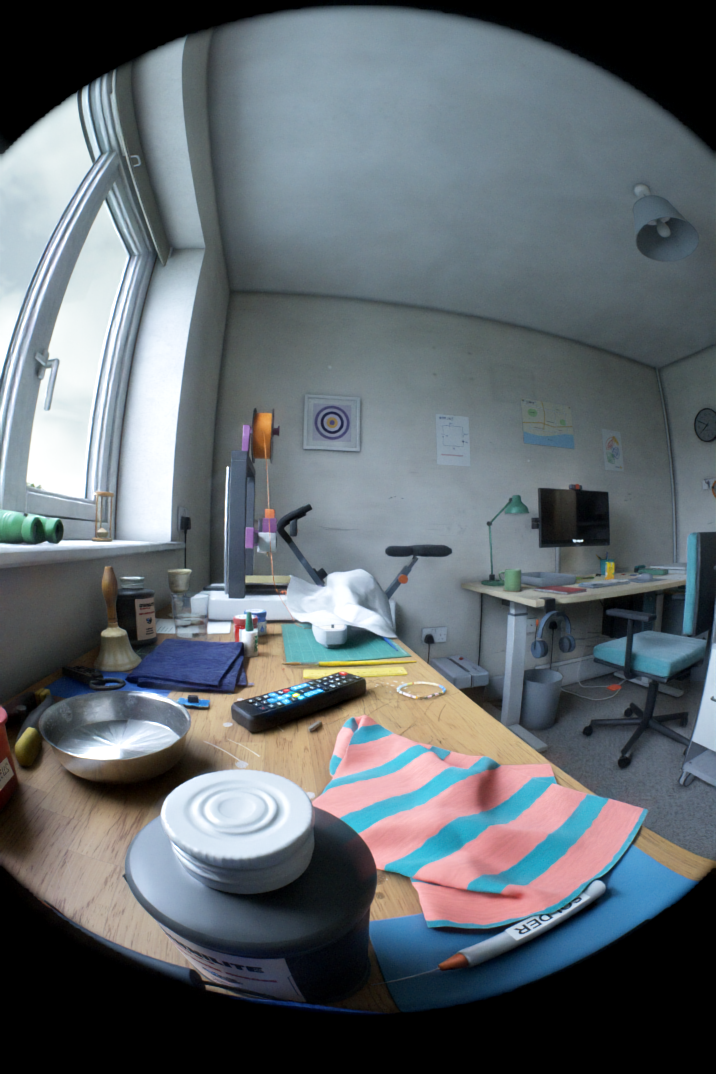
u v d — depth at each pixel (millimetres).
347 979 66
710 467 2191
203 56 449
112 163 654
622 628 1858
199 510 1653
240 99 755
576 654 2277
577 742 1488
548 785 252
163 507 1209
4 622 360
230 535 924
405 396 2160
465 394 2234
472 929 115
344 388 2096
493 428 2253
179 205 1021
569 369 2413
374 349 2146
